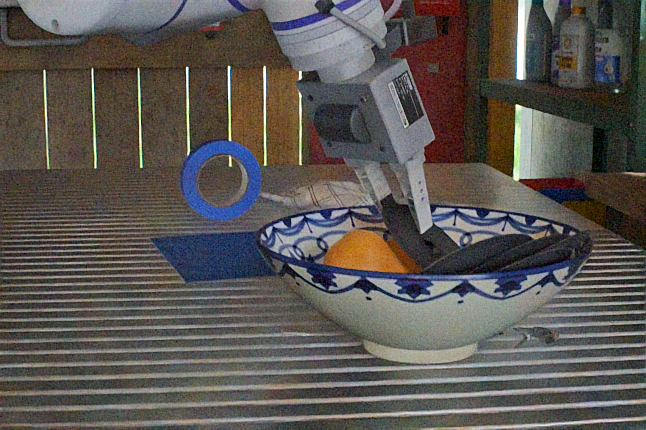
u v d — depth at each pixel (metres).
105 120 3.719
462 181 1.940
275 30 0.897
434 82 3.827
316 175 2.000
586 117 2.186
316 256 1.008
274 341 0.964
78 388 0.834
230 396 0.821
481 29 2.983
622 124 1.994
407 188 0.959
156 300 1.103
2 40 3.593
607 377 0.862
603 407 0.794
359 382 0.856
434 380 0.862
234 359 0.914
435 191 1.816
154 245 1.374
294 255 0.982
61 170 2.068
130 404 0.801
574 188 2.856
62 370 0.877
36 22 0.762
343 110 0.920
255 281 1.186
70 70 3.666
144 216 1.578
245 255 1.313
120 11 0.762
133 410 0.788
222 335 0.983
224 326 1.018
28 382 0.846
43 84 3.665
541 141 3.827
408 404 0.804
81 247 1.360
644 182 1.588
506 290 0.799
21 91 3.659
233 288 1.159
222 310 1.066
